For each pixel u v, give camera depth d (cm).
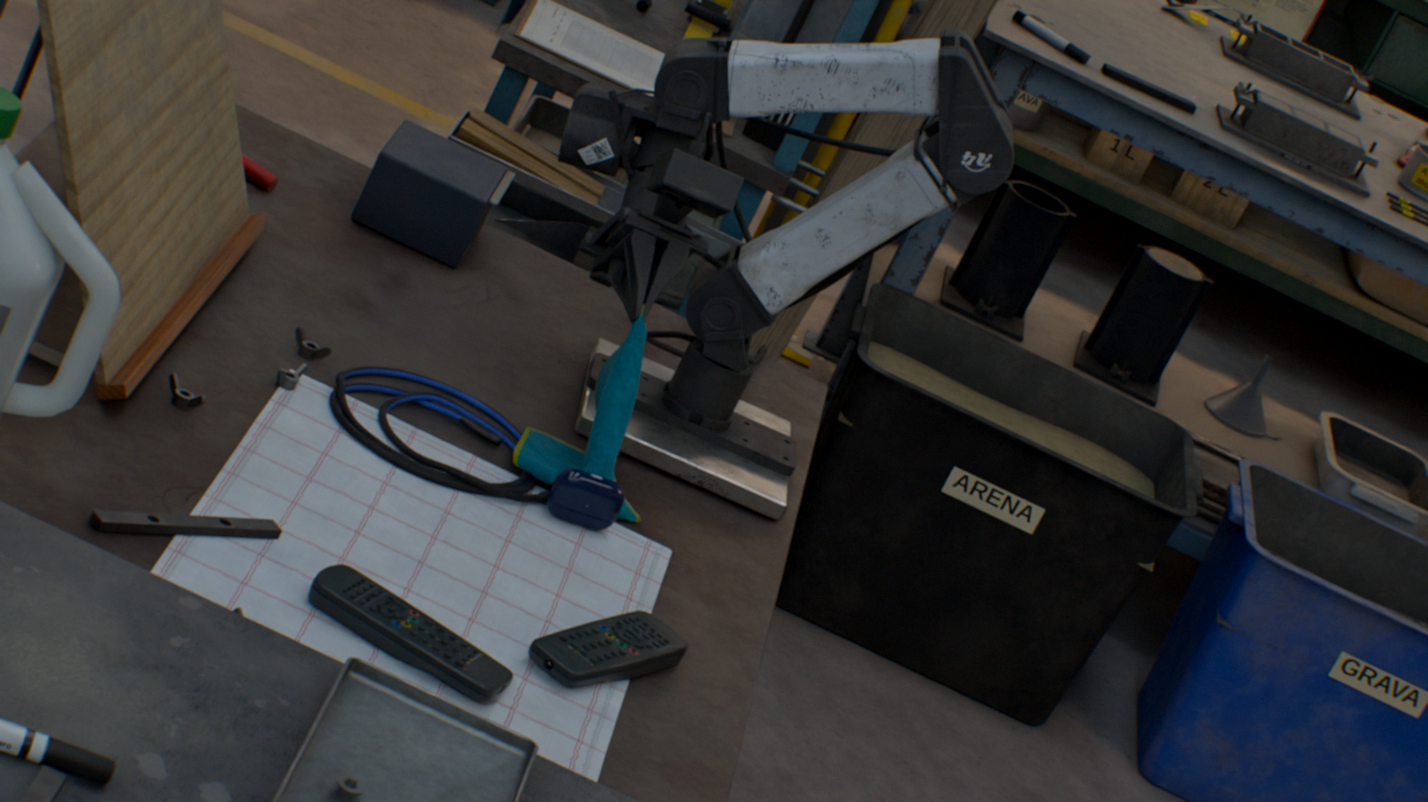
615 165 297.8
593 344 319.6
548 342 315.1
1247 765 489.8
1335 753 487.2
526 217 535.5
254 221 302.6
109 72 266.0
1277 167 501.8
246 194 304.0
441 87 629.0
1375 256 507.6
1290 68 555.0
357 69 617.2
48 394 217.7
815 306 613.1
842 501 482.3
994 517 480.2
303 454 270.9
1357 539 512.3
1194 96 518.7
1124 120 504.8
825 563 486.4
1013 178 745.3
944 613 486.9
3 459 248.2
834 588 487.7
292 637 243.6
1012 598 484.6
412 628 248.4
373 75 618.1
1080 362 568.2
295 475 267.0
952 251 678.6
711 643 273.6
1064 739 493.9
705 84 293.0
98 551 229.3
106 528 245.0
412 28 652.4
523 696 251.1
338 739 220.7
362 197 319.2
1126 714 512.0
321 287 302.8
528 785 227.0
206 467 261.6
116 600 224.5
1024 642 487.0
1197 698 487.0
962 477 478.4
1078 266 707.9
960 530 481.6
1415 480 585.2
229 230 298.0
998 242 566.4
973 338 508.4
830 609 489.1
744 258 300.2
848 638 490.5
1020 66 503.8
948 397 499.5
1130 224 754.2
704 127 288.7
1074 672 489.1
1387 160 538.4
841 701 472.1
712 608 279.5
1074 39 517.0
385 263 314.5
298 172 325.2
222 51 298.3
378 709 226.5
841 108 294.6
